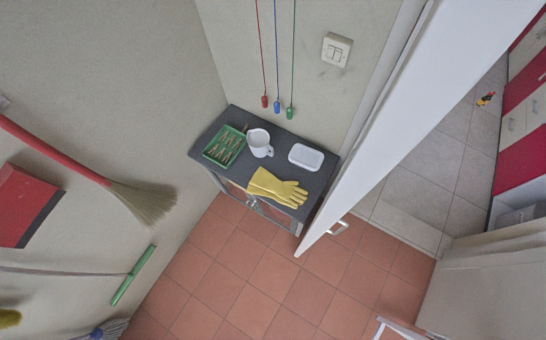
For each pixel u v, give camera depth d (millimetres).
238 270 1661
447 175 1951
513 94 2043
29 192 557
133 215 1103
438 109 115
